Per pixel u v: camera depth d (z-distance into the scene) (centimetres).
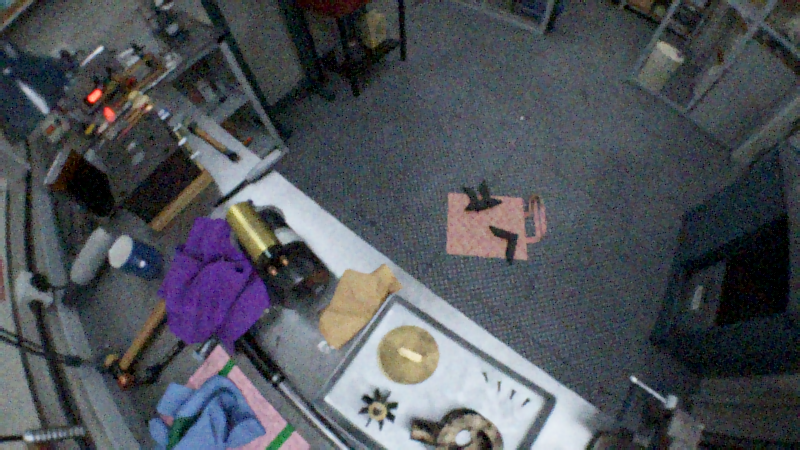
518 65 208.9
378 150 175.9
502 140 175.3
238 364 46.7
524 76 202.7
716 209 112.2
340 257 54.9
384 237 151.2
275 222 46.5
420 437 36.6
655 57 172.0
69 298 48.2
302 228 57.9
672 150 169.0
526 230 148.7
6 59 13.3
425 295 51.0
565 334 124.7
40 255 52.5
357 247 55.6
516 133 177.5
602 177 160.9
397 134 180.8
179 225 60.0
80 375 39.5
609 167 163.9
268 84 188.4
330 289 52.3
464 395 43.2
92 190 54.7
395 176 167.0
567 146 171.9
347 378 45.2
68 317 46.9
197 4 115.3
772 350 58.7
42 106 18.0
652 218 147.2
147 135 54.5
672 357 112.1
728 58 126.3
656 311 124.2
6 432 16.7
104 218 62.7
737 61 125.3
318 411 40.3
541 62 210.9
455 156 171.2
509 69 206.6
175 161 52.7
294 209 59.9
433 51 219.4
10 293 35.1
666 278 131.1
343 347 47.8
